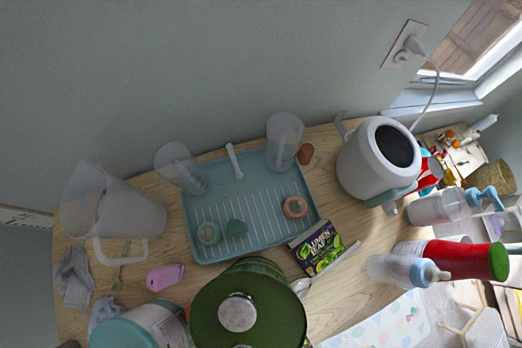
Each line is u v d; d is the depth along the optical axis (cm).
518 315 53.9
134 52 14.1
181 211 32.3
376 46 23.1
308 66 25.3
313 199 32.2
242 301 12.4
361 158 24.6
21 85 9.0
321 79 28.9
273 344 12.4
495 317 57.5
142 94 19.7
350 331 91.2
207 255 29.1
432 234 32.1
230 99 27.5
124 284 25.7
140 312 18.0
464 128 88.1
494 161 98.4
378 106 43.2
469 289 97.2
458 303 90.5
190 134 32.0
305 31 19.0
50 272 37.6
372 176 24.2
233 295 13.0
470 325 65.4
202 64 19.6
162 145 31.5
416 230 32.5
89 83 14.0
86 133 19.9
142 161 33.3
